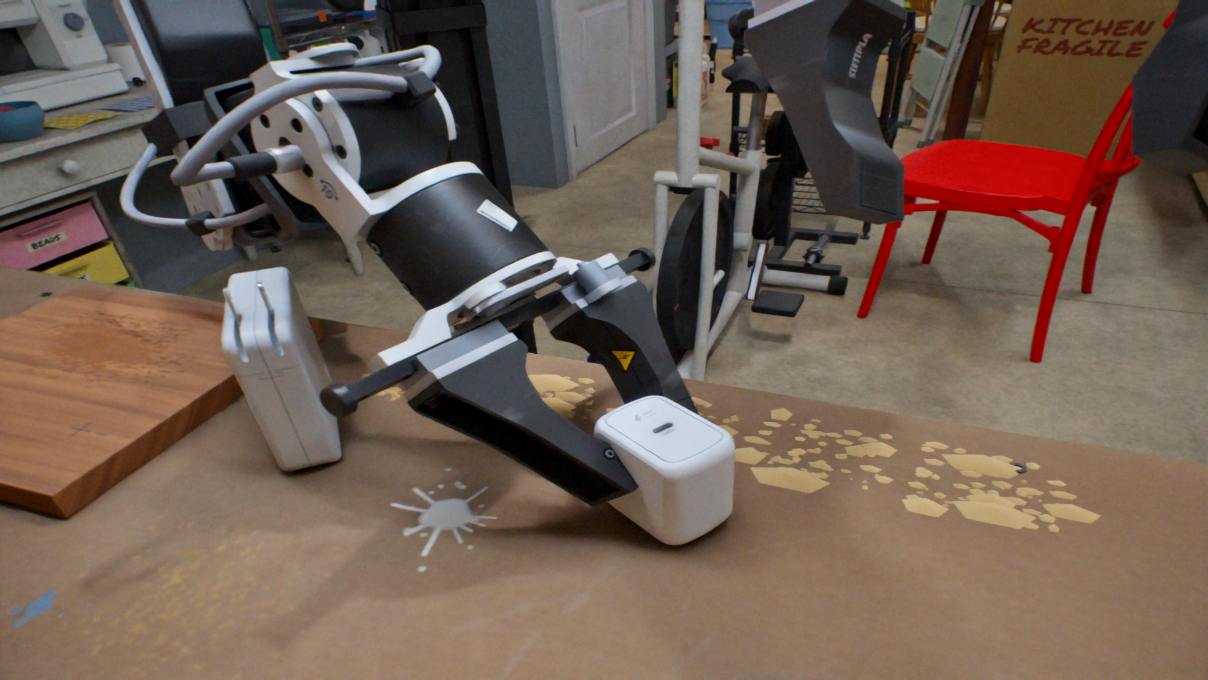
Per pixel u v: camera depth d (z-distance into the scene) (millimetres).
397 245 294
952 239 2571
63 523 333
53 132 1621
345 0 483
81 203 1807
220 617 283
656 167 3434
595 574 291
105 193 2259
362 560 304
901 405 1769
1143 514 304
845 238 2569
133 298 498
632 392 337
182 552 313
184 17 442
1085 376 1832
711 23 5858
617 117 3649
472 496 334
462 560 301
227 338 306
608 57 3408
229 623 280
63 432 368
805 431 361
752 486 330
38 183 1598
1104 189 1912
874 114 247
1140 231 2547
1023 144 3105
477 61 557
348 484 345
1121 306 2117
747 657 256
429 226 288
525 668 257
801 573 287
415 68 324
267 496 341
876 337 2041
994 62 4999
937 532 301
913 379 1859
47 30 1798
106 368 420
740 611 273
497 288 283
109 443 358
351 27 2696
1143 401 1734
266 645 271
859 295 2255
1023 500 314
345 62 306
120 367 419
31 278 574
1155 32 2727
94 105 1853
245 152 344
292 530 321
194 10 445
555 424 284
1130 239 2496
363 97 289
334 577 297
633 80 3702
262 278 354
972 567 285
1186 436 1621
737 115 2515
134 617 285
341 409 251
